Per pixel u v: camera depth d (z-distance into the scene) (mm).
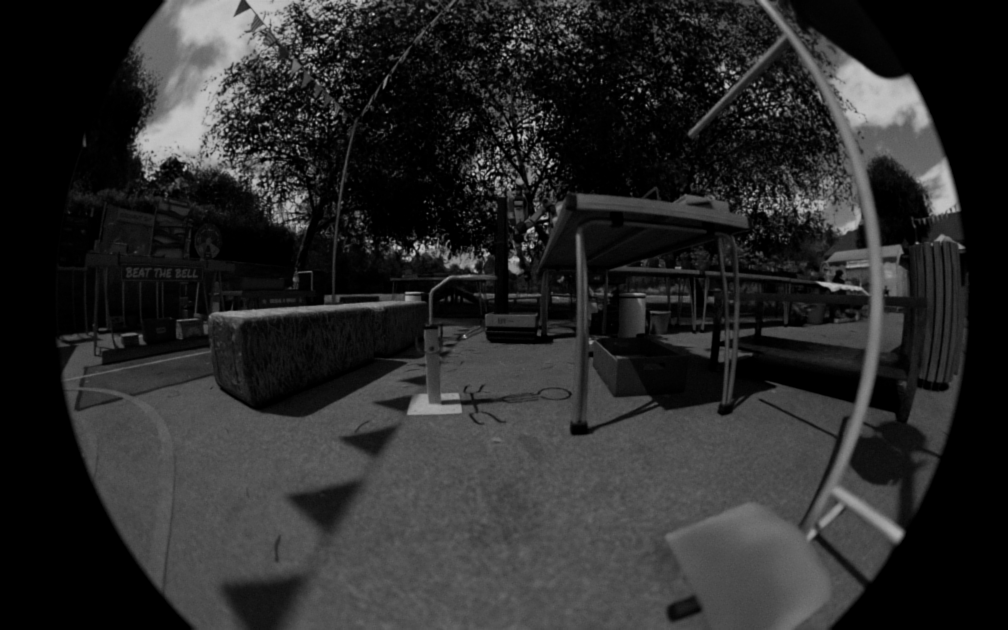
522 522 382
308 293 2978
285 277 4801
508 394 1078
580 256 736
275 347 734
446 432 735
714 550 167
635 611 154
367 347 1384
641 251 1474
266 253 4586
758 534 142
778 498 246
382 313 1560
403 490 447
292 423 609
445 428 760
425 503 417
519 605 196
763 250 5821
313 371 937
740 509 217
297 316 872
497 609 189
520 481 514
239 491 251
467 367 1480
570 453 625
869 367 98
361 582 191
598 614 165
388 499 408
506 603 200
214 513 152
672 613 122
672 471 476
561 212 801
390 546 285
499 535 347
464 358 1689
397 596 186
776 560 85
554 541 329
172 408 337
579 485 487
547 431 755
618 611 162
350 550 249
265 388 658
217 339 614
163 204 784
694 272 2428
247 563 110
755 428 543
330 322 1077
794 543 88
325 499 353
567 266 2480
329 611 114
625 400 958
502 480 517
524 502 441
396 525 340
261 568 120
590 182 5002
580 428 718
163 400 333
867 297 329
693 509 333
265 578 107
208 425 392
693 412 762
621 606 170
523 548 315
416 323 2087
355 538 280
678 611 117
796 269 2449
